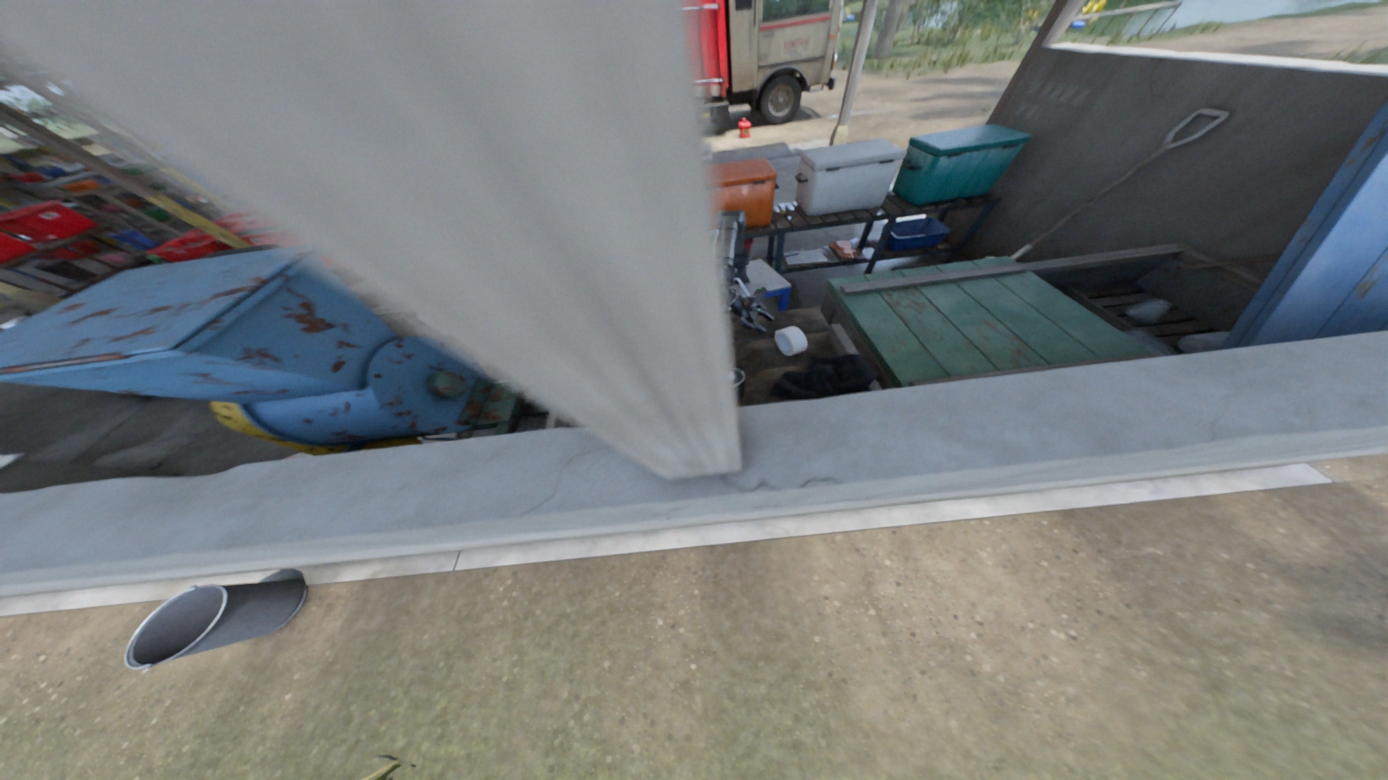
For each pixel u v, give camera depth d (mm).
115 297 534
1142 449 319
